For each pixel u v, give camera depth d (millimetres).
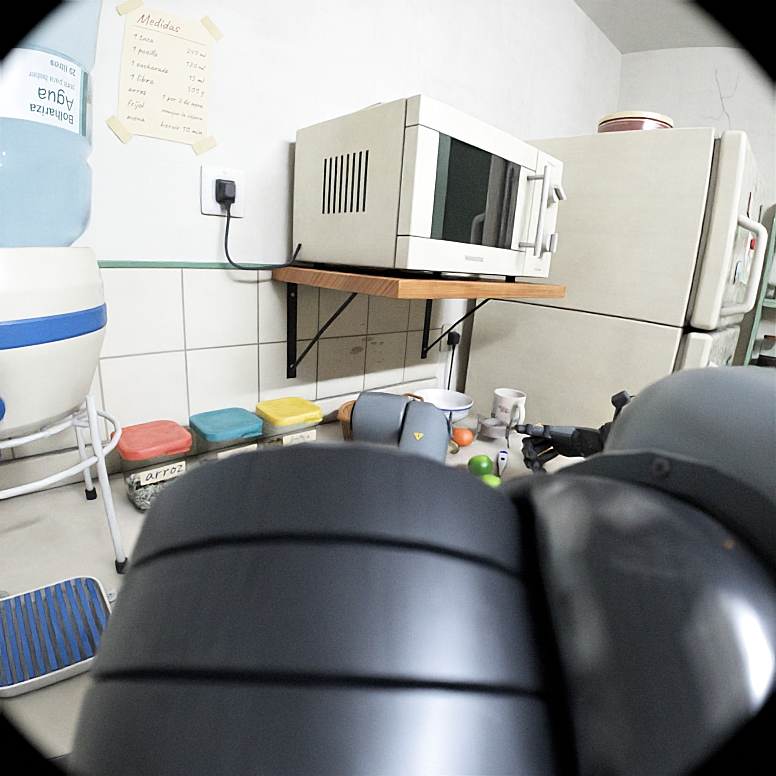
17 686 327
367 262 700
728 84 1410
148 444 629
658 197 893
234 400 889
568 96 1464
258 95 760
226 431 692
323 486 73
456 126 630
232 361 864
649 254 929
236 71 720
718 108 1465
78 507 638
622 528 73
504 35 1159
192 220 746
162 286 737
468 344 1414
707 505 81
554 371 1143
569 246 1063
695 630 56
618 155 938
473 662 59
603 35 1545
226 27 684
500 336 1249
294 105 812
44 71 332
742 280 1042
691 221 853
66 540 560
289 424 773
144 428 683
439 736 50
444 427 541
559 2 1299
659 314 933
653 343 952
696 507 84
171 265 736
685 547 65
